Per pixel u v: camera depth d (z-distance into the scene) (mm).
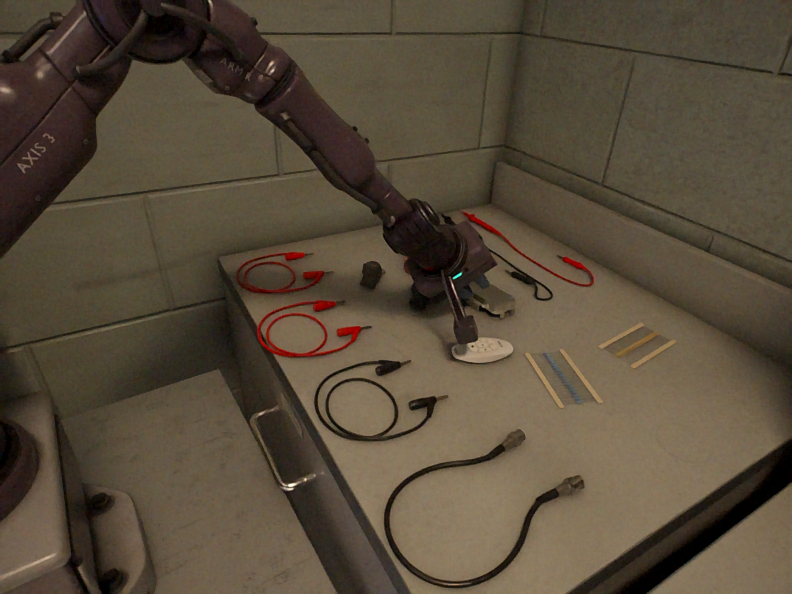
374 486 473
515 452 516
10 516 395
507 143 1035
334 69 795
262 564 551
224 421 721
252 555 559
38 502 406
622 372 631
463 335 574
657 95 741
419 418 549
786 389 619
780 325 651
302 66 768
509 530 442
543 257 888
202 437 695
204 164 764
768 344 669
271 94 396
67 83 324
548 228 960
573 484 469
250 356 795
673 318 741
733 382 625
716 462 517
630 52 761
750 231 677
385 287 777
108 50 329
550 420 556
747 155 658
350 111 841
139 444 680
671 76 717
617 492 481
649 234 780
